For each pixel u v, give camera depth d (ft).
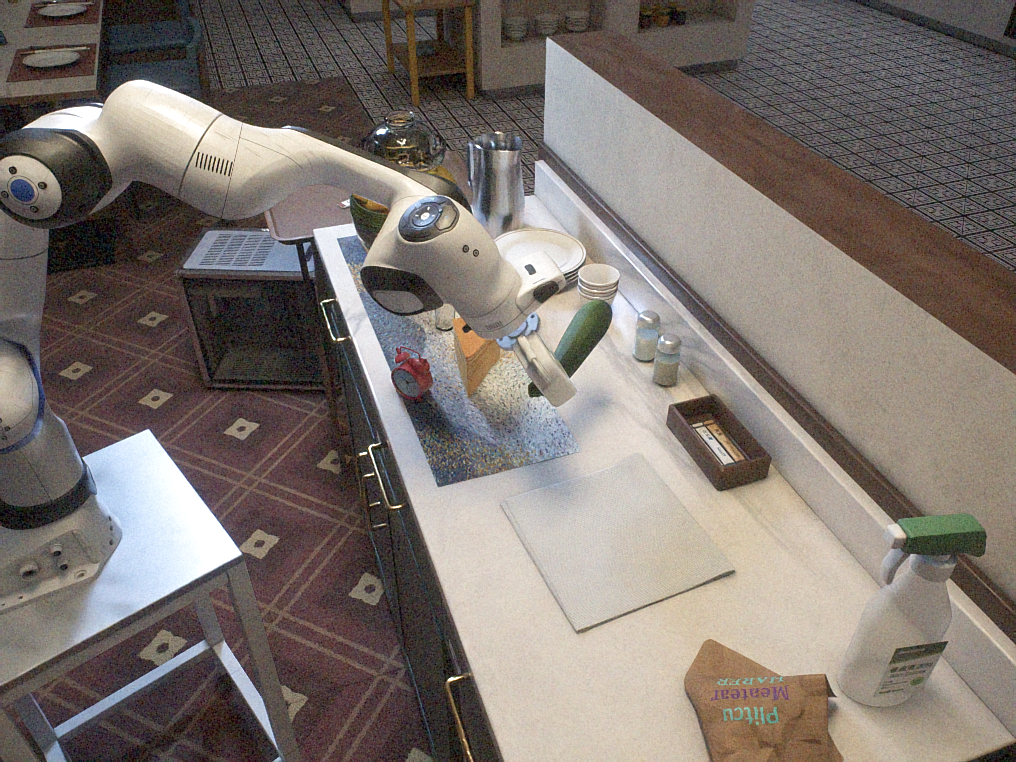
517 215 5.507
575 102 5.356
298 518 7.612
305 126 15.255
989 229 12.082
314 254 6.623
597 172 5.254
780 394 3.771
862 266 3.169
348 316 4.837
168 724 6.043
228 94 16.568
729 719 2.726
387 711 6.113
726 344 4.121
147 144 2.934
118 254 11.471
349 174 3.291
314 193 7.161
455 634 3.213
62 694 6.237
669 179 4.413
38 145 2.810
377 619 6.743
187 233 11.965
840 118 15.582
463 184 7.316
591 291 4.668
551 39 5.527
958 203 12.752
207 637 5.990
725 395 4.117
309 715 6.090
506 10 16.347
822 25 20.496
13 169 2.795
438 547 3.457
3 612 3.903
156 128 2.924
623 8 16.180
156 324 10.117
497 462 3.858
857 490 3.364
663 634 3.126
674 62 17.230
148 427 8.613
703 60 17.435
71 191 2.868
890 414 3.192
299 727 6.018
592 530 3.515
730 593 3.277
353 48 19.037
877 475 3.293
